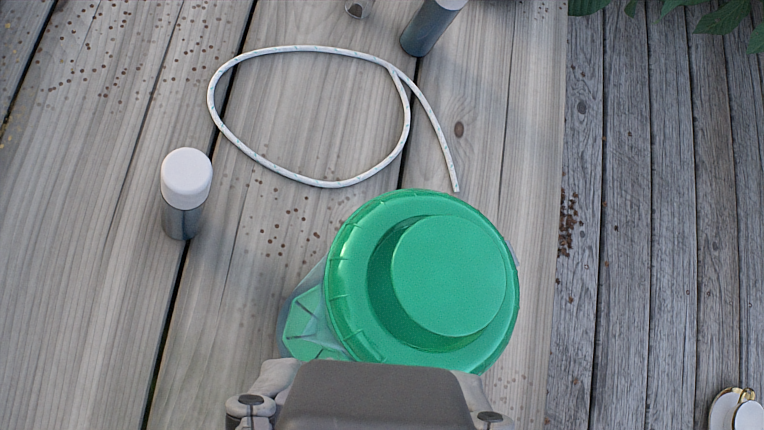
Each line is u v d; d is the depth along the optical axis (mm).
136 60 528
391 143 578
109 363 455
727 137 1239
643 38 1242
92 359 452
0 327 437
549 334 570
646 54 1230
